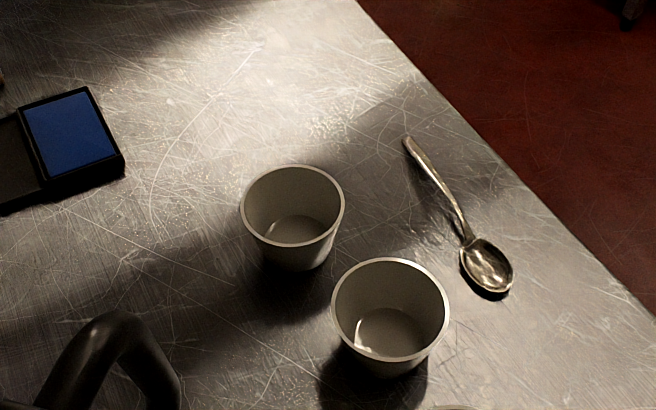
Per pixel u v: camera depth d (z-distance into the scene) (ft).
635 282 5.118
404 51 6.732
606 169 5.760
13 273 1.995
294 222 2.051
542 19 6.931
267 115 2.348
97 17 2.684
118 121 2.349
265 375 1.781
